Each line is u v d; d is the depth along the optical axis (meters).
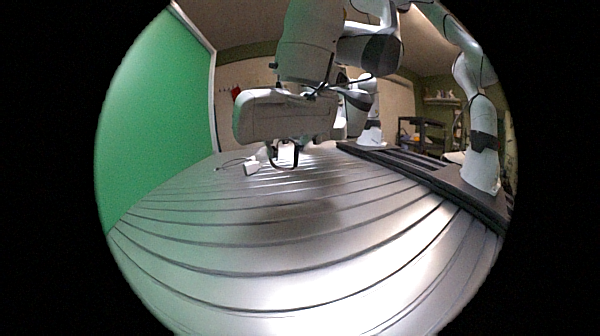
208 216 0.218
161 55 0.178
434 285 0.053
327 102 0.215
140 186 0.227
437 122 1.105
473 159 0.131
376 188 0.304
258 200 0.288
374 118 0.598
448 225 0.131
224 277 0.101
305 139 0.267
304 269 0.131
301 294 0.094
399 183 0.312
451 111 1.900
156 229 0.132
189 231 0.164
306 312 0.077
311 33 0.101
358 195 0.283
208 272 0.108
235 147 2.400
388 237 0.154
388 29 0.094
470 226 0.089
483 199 0.073
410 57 1.768
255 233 0.187
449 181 0.182
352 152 0.680
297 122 0.208
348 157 0.613
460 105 1.486
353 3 0.121
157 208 0.203
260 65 1.994
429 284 0.056
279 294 0.093
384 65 0.135
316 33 0.101
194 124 0.722
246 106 0.135
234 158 0.769
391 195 0.273
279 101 0.153
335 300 0.084
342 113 0.422
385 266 0.110
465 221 0.101
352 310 0.067
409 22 0.642
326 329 0.050
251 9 0.771
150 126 0.289
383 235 0.160
